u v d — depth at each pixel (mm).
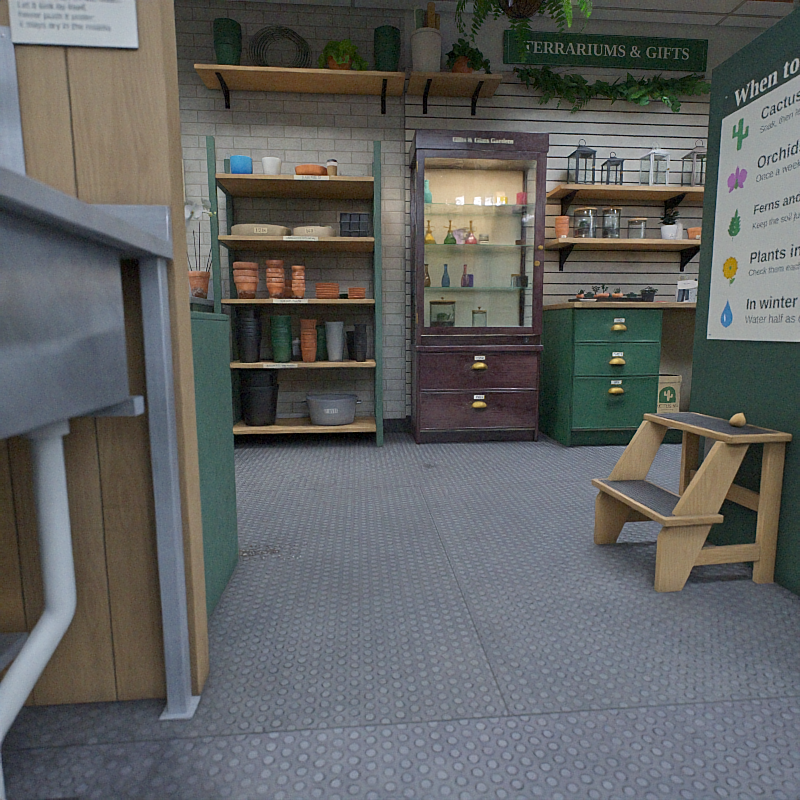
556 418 3494
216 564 1435
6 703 750
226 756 924
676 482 2550
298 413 3712
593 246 3617
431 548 1793
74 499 1003
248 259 3551
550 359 3587
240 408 3631
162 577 985
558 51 3544
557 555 1736
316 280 3608
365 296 3651
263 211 3521
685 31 3615
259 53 3319
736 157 1675
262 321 3611
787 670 1151
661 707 1040
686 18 3549
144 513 1018
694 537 1484
